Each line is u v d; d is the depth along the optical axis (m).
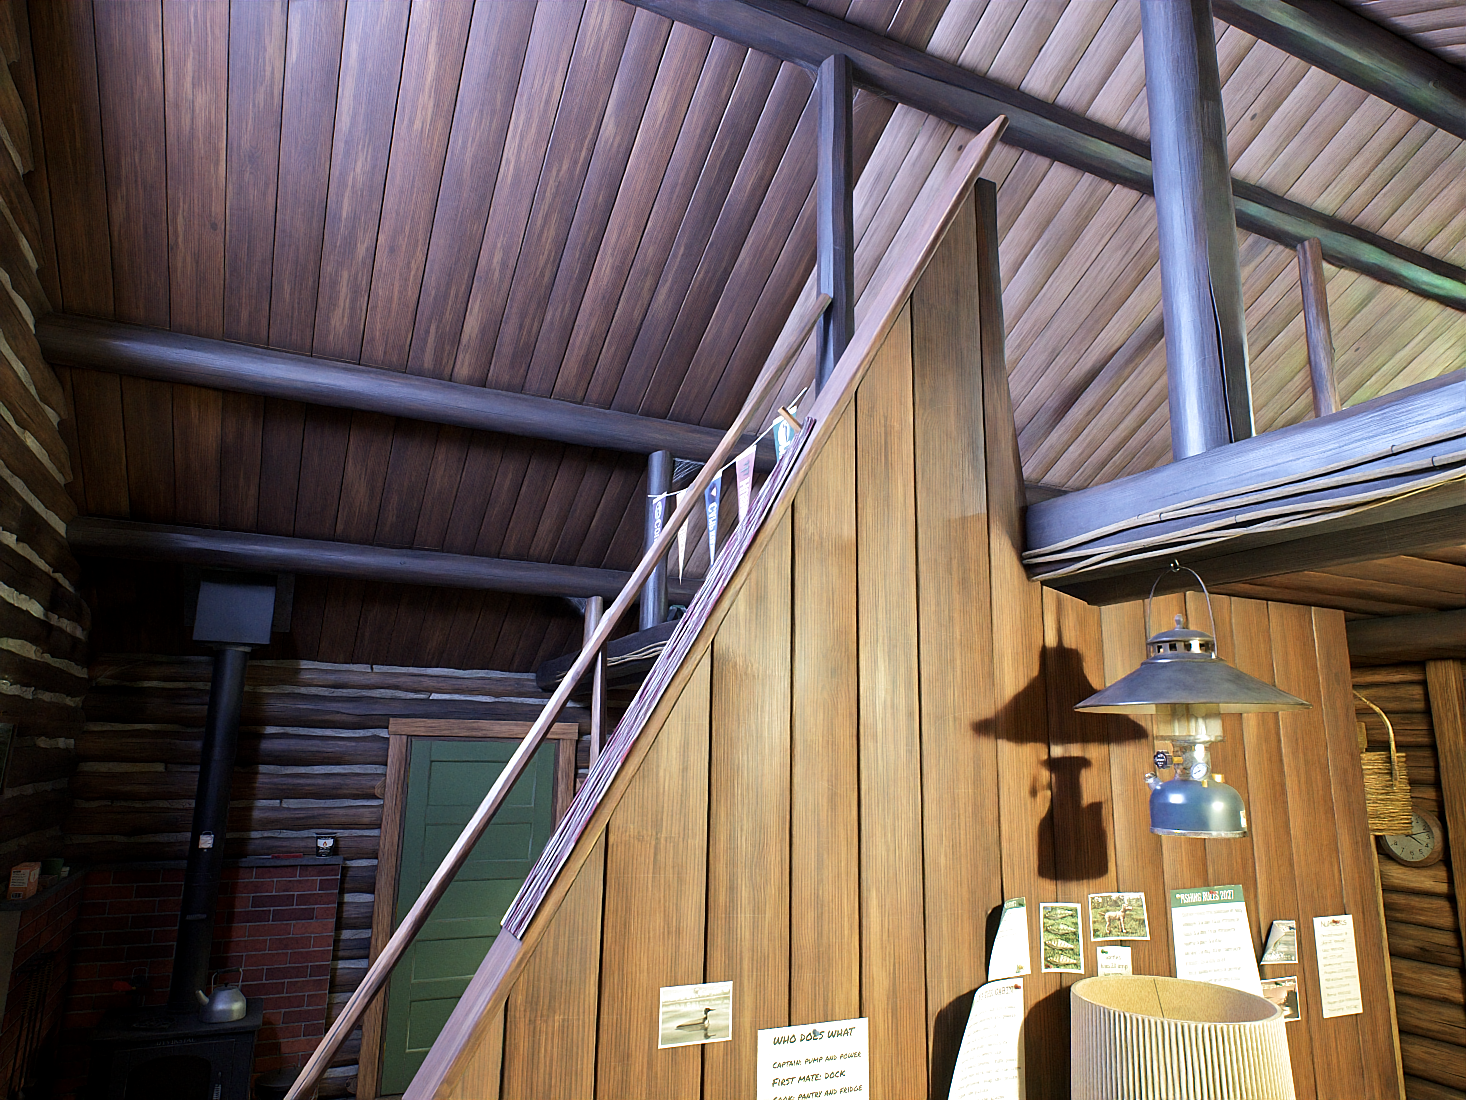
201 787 4.583
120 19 2.847
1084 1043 1.659
